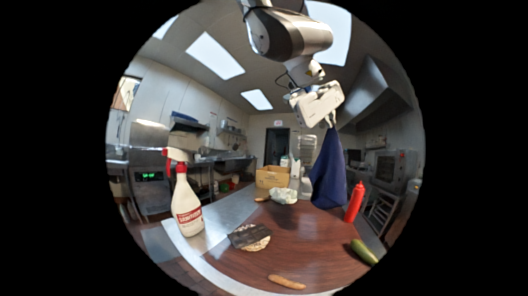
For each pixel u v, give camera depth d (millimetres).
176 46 395
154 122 906
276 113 3844
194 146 1918
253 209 402
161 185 711
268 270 94
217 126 2579
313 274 56
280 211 396
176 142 1457
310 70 157
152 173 601
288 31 54
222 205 390
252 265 108
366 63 443
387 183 478
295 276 65
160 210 574
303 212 377
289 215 360
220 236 196
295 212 383
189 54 735
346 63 768
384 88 334
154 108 835
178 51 532
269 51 92
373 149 1491
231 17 294
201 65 1138
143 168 470
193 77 1422
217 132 2553
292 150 3471
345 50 524
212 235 188
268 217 345
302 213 369
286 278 60
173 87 1099
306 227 266
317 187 269
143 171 465
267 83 1933
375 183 773
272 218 339
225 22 361
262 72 1563
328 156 239
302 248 164
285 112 3570
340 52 618
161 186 708
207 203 1561
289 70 190
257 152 3965
